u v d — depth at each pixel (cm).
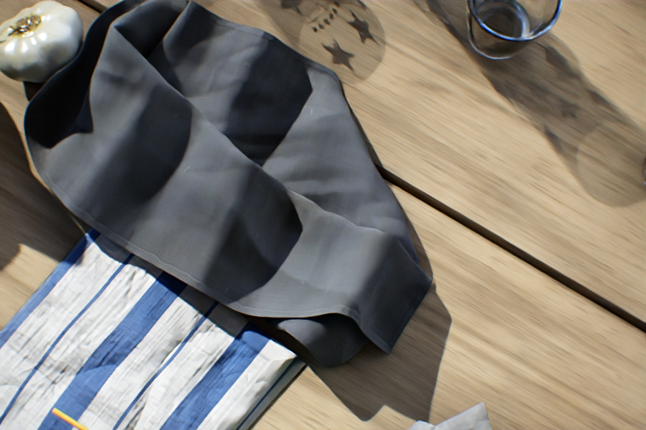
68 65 84.6
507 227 87.9
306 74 88.8
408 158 88.4
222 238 84.2
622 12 90.9
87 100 85.3
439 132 88.8
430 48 89.7
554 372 86.5
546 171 88.7
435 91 89.3
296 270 85.5
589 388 86.4
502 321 86.9
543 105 89.5
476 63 89.7
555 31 90.4
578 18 90.7
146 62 84.8
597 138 89.3
